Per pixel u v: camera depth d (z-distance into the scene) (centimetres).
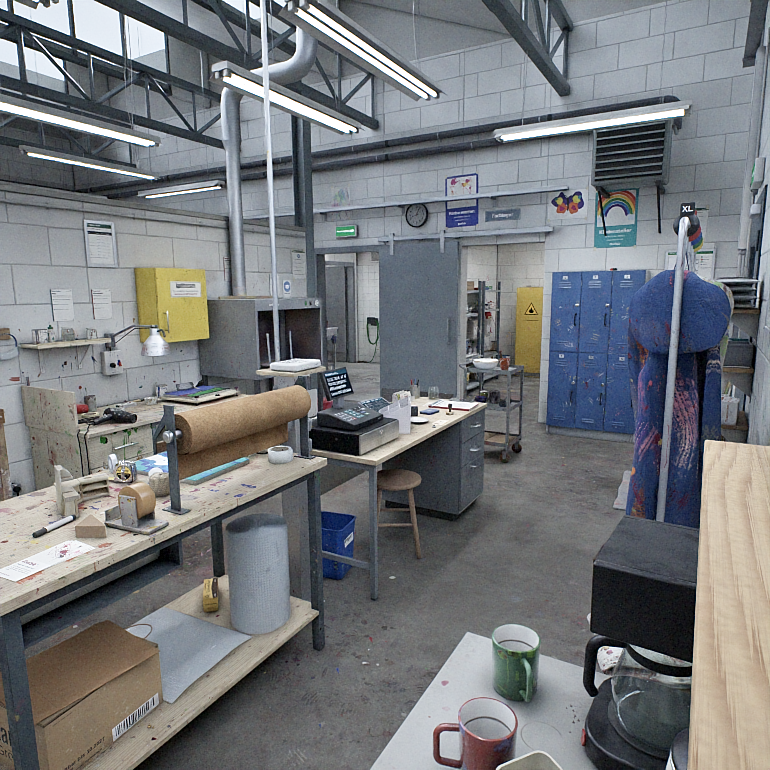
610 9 569.2
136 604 290.2
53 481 361.6
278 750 197.2
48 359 376.3
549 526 380.4
